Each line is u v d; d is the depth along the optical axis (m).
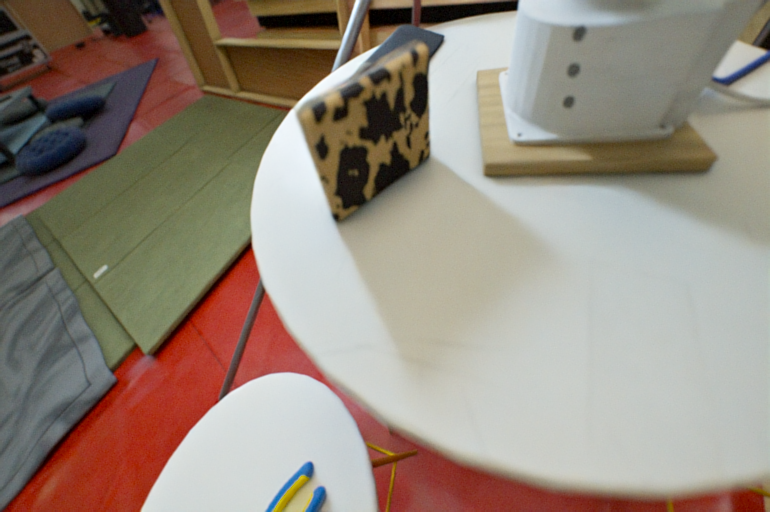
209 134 2.151
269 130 1.993
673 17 0.173
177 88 3.131
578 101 0.217
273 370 0.960
